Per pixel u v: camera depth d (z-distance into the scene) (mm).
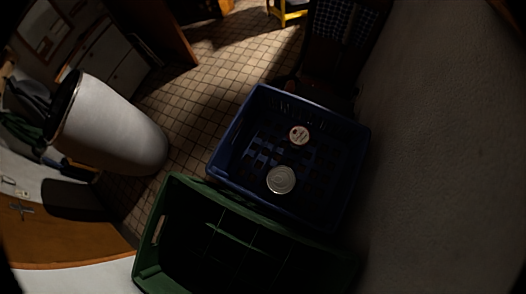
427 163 195
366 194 389
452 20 120
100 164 703
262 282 384
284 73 1414
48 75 515
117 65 1141
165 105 1436
